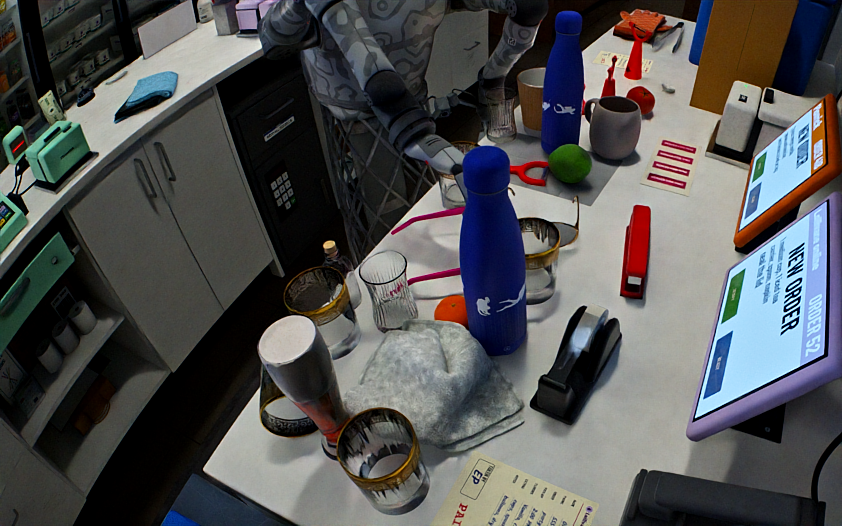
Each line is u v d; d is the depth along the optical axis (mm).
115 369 1319
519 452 554
